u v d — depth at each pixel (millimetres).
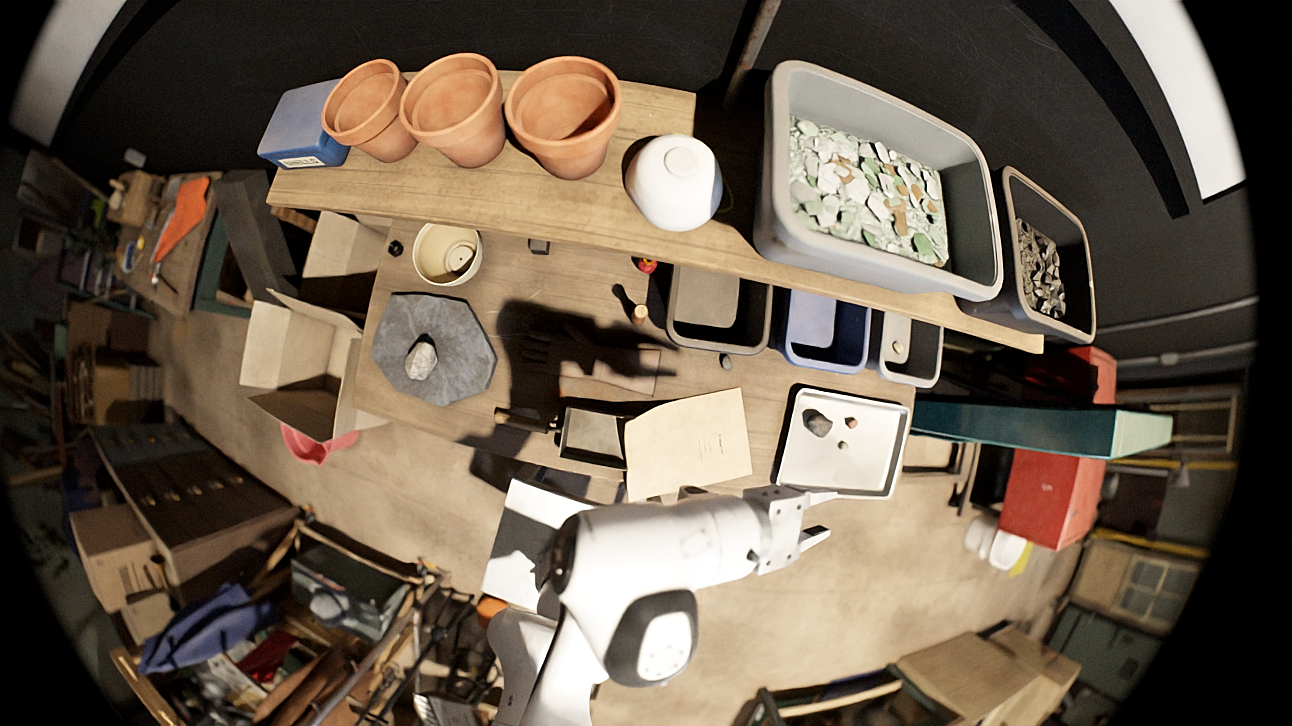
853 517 1509
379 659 924
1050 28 127
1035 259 348
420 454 1553
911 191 360
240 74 404
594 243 430
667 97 459
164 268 810
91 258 913
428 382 789
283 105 389
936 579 1423
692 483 786
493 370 809
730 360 814
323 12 317
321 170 448
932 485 1520
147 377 1389
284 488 1499
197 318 1631
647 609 229
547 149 338
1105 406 368
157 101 381
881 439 797
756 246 419
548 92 379
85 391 703
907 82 316
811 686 1340
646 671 209
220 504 1058
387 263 858
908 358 824
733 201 436
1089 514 659
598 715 1334
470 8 349
